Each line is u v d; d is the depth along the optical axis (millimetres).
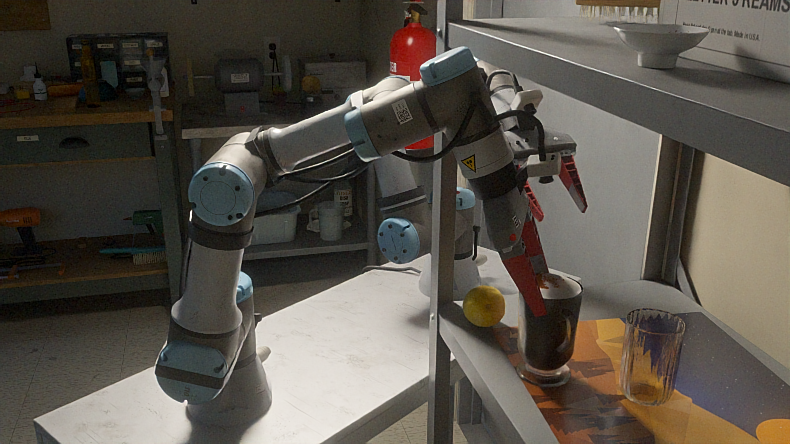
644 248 1308
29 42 3112
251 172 899
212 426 1107
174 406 1154
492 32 866
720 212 1104
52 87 2927
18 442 2366
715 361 994
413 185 1393
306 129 964
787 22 554
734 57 613
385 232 1388
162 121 2799
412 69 2195
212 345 950
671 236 1207
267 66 3384
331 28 3396
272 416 1131
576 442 832
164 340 2972
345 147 3604
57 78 3082
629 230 1488
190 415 1132
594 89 623
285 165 976
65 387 2657
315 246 3233
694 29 638
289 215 3219
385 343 1337
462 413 2445
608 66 634
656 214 1197
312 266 3652
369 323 1407
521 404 902
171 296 3042
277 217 3209
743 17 599
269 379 1186
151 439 1078
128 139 2767
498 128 850
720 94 520
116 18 3163
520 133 1108
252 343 1117
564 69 671
